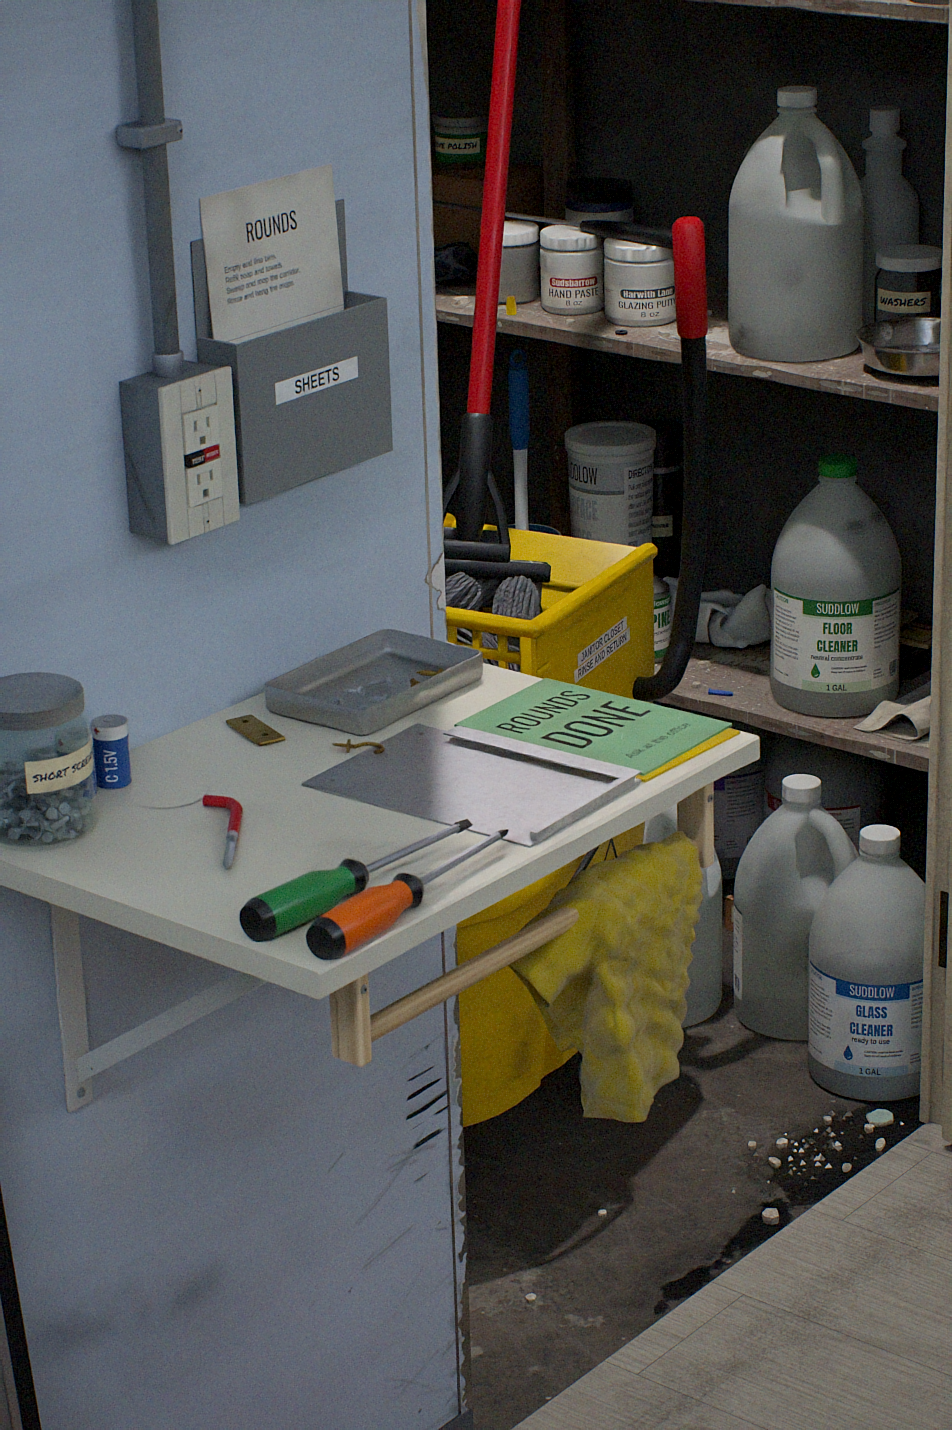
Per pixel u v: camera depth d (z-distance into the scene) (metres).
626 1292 3.207
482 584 3.419
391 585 2.513
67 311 2.174
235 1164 2.518
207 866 2.121
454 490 3.412
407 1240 2.723
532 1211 3.360
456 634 3.291
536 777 2.243
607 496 4.001
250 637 2.395
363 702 2.387
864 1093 3.553
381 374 2.384
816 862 3.682
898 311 3.647
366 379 2.372
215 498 2.265
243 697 2.404
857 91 3.798
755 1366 3.076
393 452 2.480
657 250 3.763
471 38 4.152
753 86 3.891
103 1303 2.429
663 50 3.961
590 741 2.297
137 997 2.384
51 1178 2.352
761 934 3.664
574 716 2.344
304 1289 2.624
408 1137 2.692
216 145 2.252
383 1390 2.744
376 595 2.501
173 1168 2.459
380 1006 2.621
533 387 4.268
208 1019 2.453
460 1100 2.734
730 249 3.642
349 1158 2.633
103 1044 2.365
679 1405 3.018
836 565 3.698
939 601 3.285
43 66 2.109
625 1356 3.099
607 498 4.002
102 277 2.193
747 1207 3.355
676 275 3.321
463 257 4.004
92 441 2.220
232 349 2.258
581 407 4.224
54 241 2.151
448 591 3.389
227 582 2.362
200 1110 2.470
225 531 2.348
